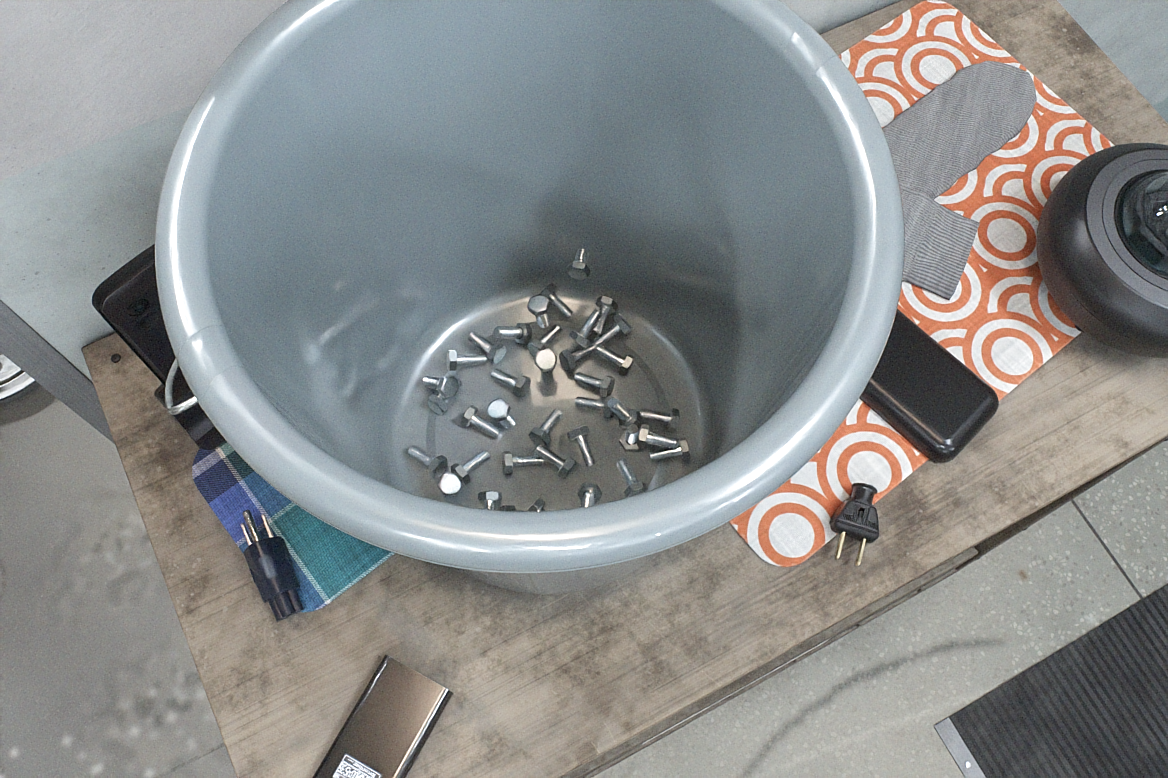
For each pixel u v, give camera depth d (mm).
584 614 594
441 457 610
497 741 566
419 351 649
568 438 629
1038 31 770
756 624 593
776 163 460
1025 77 738
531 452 625
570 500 613
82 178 543
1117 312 607
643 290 643
